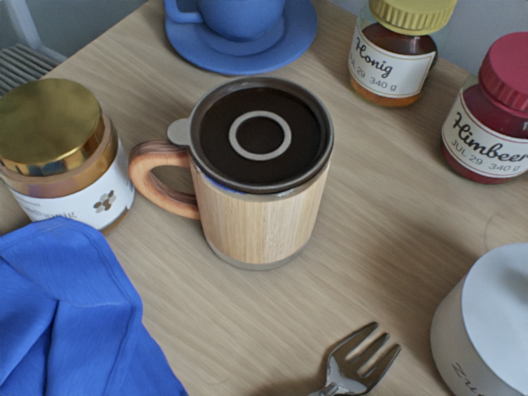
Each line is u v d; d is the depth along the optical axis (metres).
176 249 0.378
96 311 0.348
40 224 0.347
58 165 0.300
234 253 0.347
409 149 0.428
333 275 0.369
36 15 1.073
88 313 0.347
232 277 0.367
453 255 0.379
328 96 0.457
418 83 0.422
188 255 0.375
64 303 0.341
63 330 0.332
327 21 0.507
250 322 0.350
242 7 0.424
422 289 0.364
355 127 0.439
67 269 0.342
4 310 0.349
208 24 0.462
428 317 0.354
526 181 0.413
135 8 0.810
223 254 0.361
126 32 0.495
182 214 0.359
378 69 0.413
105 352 0.326
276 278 0.367
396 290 0.364
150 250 0.377
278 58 0.460
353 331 0.348
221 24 0.448
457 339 0.295
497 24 0.451
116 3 0.836
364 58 0.416
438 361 0.326
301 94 0.312
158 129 0.435
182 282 0.365
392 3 0.372
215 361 0.337
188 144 0.289
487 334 0.278
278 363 0.337
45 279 0.337
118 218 0.369
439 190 0.408
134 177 0.316
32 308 0.345
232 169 0.291
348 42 0.493
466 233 0.388
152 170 0.413
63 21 1.009
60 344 0.326
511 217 0.396
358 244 0.382
